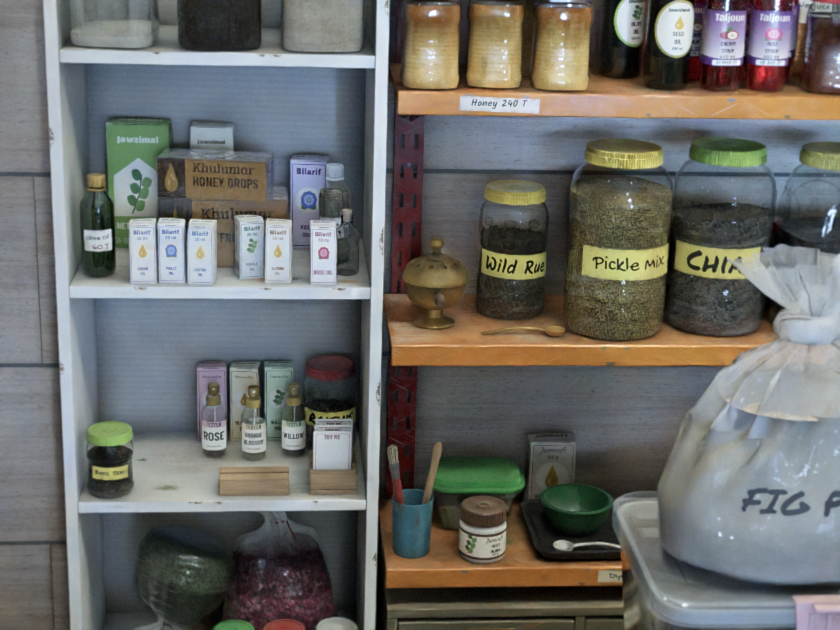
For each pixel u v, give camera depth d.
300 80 2.527
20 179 2.487
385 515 2.673
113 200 2.489
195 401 2.680
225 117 2.535
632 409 2.760
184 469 2.539
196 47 2.219
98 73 2.497
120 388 2.662
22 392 2.595
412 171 2.563
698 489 1.287
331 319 2.655
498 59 2.274
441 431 2.743
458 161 2.597
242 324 2.645
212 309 2.632
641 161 2.345
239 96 2.526
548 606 2.536
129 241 2.304
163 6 2.474
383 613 2.608
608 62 2.410
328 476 2.451
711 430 1.299
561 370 2.726
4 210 2.500
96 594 2.655
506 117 2.581
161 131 2.458
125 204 2.492
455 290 2.418
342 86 2.535
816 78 2.320
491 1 2.317
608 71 2.414
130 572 2.768
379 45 2.229
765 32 2.296
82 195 2.452
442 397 2.724
